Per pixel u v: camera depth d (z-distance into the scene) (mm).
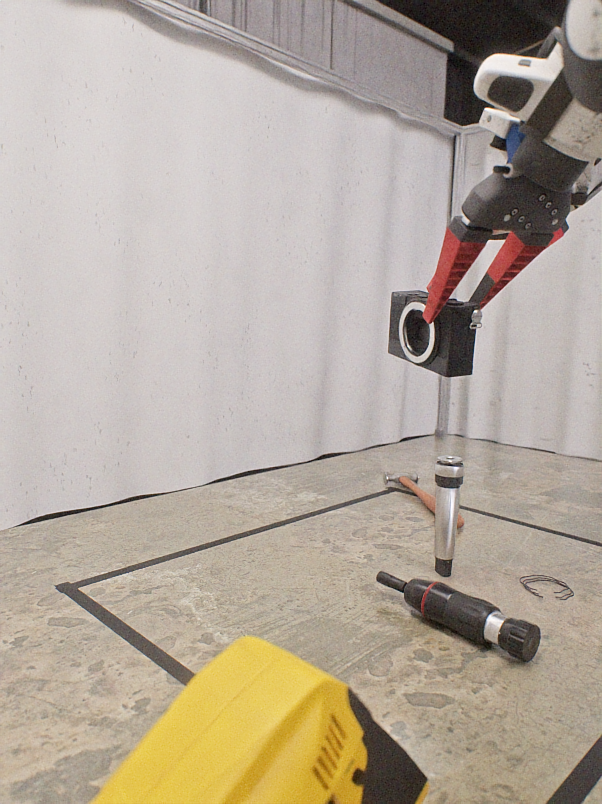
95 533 962
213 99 1161
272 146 1286
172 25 1090
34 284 975
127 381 1109
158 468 1173
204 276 1188
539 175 512
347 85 1357
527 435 1682
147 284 1117
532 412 1669
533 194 524
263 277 1317
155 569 837
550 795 461
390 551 923
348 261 1500
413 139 1609
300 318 1399
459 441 1734
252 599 759
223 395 1267
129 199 1063
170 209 1130
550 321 1613
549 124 473
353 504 1142
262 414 1365
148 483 1169
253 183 1259
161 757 292
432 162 1677
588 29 344
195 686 323
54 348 1019
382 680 599
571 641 681
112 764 480
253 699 308
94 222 1030
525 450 1641
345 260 1494
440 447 1649
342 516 1074
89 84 1000
